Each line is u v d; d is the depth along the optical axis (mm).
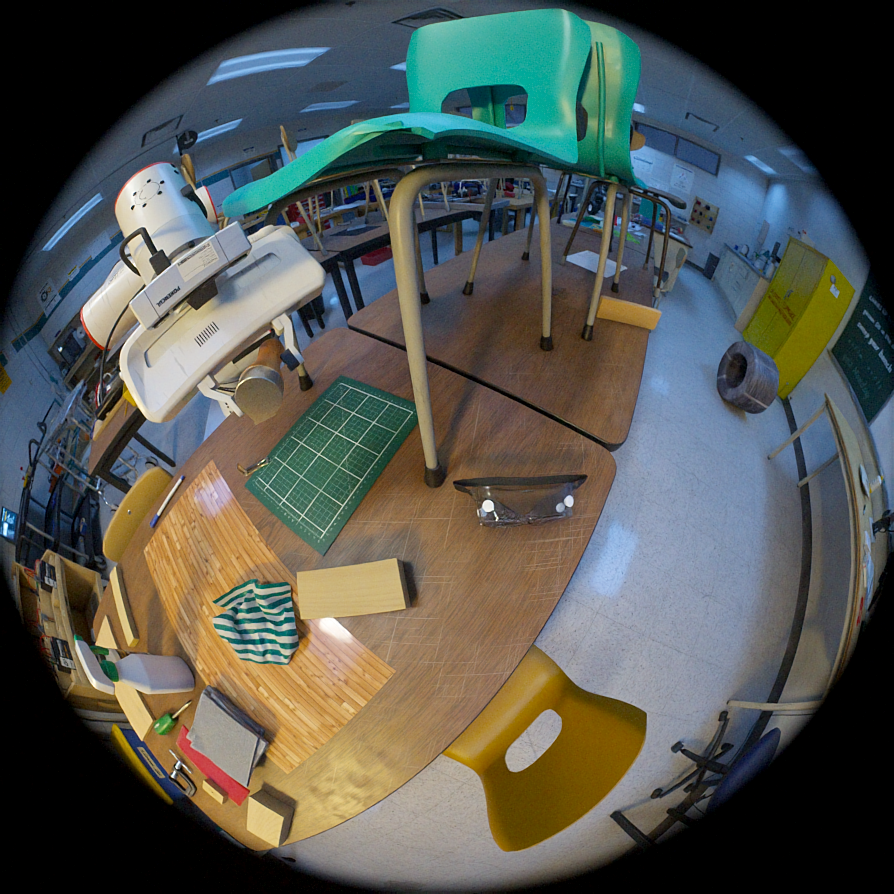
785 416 1282
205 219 122
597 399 477
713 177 1578
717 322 2076
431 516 374
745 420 1287
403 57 860
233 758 112
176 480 418
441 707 230
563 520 359
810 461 838
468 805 379
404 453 433
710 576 814
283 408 505
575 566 321
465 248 2843
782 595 582
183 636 245
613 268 875
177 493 401
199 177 1849
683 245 1689
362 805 119
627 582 889
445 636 284
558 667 469
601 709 266
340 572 298
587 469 400
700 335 1865
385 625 293
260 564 334
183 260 91
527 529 356
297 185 111
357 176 292
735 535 888
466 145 177
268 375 171
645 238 1378
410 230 165
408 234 167
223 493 401
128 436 600
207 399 1638
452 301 689
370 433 455
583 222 1399
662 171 2250
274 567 332
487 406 477
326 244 1200
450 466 416
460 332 603
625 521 1036
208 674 217
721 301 2507
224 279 149
